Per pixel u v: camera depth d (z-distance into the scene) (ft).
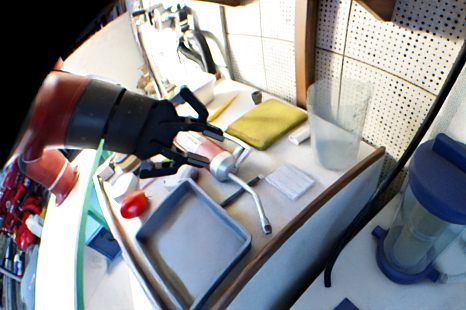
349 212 1.840
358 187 1.624
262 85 1.685
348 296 1.686
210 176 1.285
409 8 0.659
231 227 1.216
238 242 1.219
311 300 1.630
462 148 0.830
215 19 0.874
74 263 0.936
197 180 1.260
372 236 1.827
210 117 1.356
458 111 1.077
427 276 1.771
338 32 0.946
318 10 0.800
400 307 1.739
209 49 1.199
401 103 1.288
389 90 1.238
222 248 1.192
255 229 1.269
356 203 1.827
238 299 1.198
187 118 0.624
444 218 0.960
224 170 1.174
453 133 1.222
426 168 0.881
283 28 0.994
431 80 1.037
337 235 1.984
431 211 0.959
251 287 1.256
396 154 1.716
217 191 1.272
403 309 1.740
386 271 1.700
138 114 0.381
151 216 1.035
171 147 0.662
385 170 1.941
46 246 0.765
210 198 1.139
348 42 1.001
